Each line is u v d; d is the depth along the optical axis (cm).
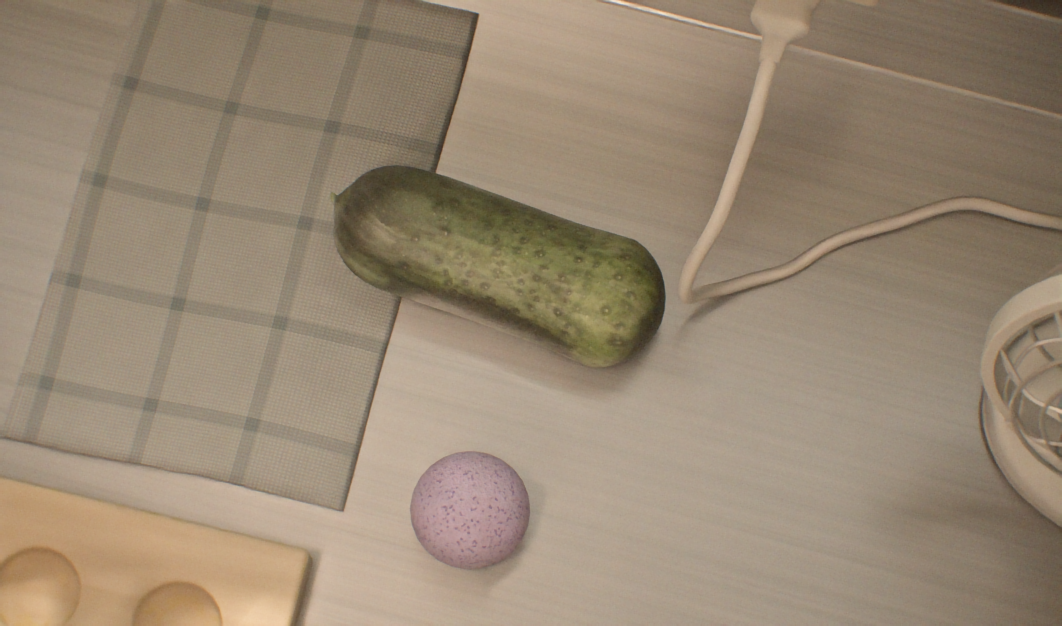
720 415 105.1
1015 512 104.1
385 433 104.9
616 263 101.4
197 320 105.8
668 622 103.0
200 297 106.1
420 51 108.8
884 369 105.6
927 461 104.6
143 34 109.0
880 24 104.1
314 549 103.7
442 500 99.8
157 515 102.1
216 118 108.0
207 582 101.3
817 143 108.1
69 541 101.7
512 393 105.3
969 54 104.5
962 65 105.9
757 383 105.5
